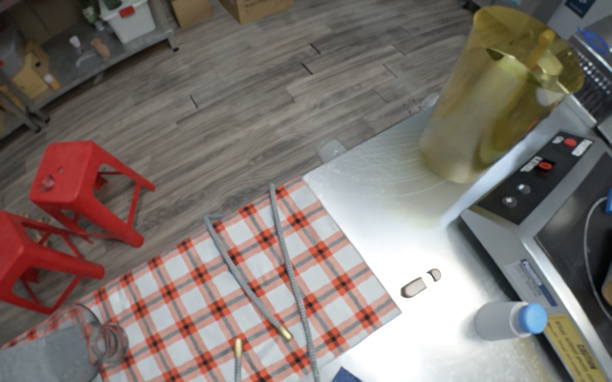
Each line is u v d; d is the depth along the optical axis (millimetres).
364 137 1490
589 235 345
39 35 1618
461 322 403
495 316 359
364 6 1980
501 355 379
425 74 1691
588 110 584
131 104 1589
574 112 583
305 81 1643
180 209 1326
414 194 489
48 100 1441
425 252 449
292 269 430
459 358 381
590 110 585
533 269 346
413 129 543
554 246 340
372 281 430
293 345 392
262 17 1903
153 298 414
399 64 1719
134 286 418
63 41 1650
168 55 1757
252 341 394
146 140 1482
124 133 1503
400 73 1686
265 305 415
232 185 1377
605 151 409
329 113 1549
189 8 1777
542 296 347
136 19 1498
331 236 458
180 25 1851
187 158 1436
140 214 1313
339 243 454
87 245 1243
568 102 587
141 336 389
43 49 1632
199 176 1395
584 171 394
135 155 1444
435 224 467
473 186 496
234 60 1719
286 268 433
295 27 1855
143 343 385
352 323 405
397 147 526
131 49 1557
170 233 1279
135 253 1236
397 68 1703
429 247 452
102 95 1629
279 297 420
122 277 424
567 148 442
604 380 273
